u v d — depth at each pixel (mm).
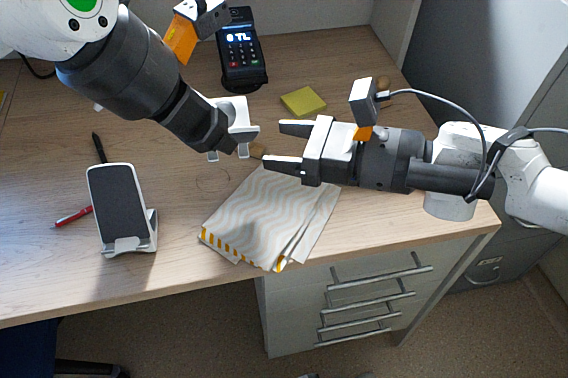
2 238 636
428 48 924
